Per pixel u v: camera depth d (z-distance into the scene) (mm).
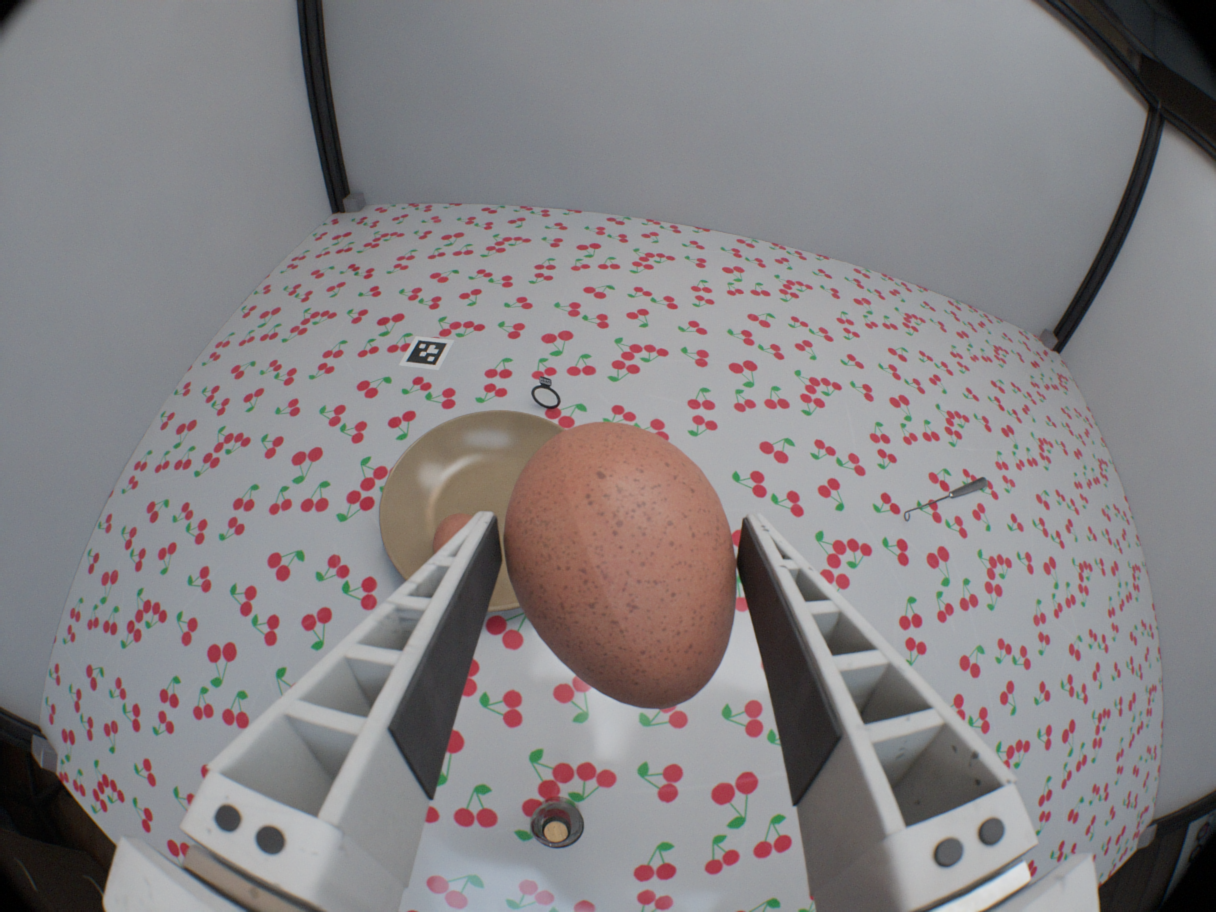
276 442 542
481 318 696
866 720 67
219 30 371
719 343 689
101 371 420
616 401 608
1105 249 570
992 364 743
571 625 101
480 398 600
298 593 429
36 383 290
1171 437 413
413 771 61
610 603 97
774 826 318
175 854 209
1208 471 284
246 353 643
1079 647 387
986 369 729
